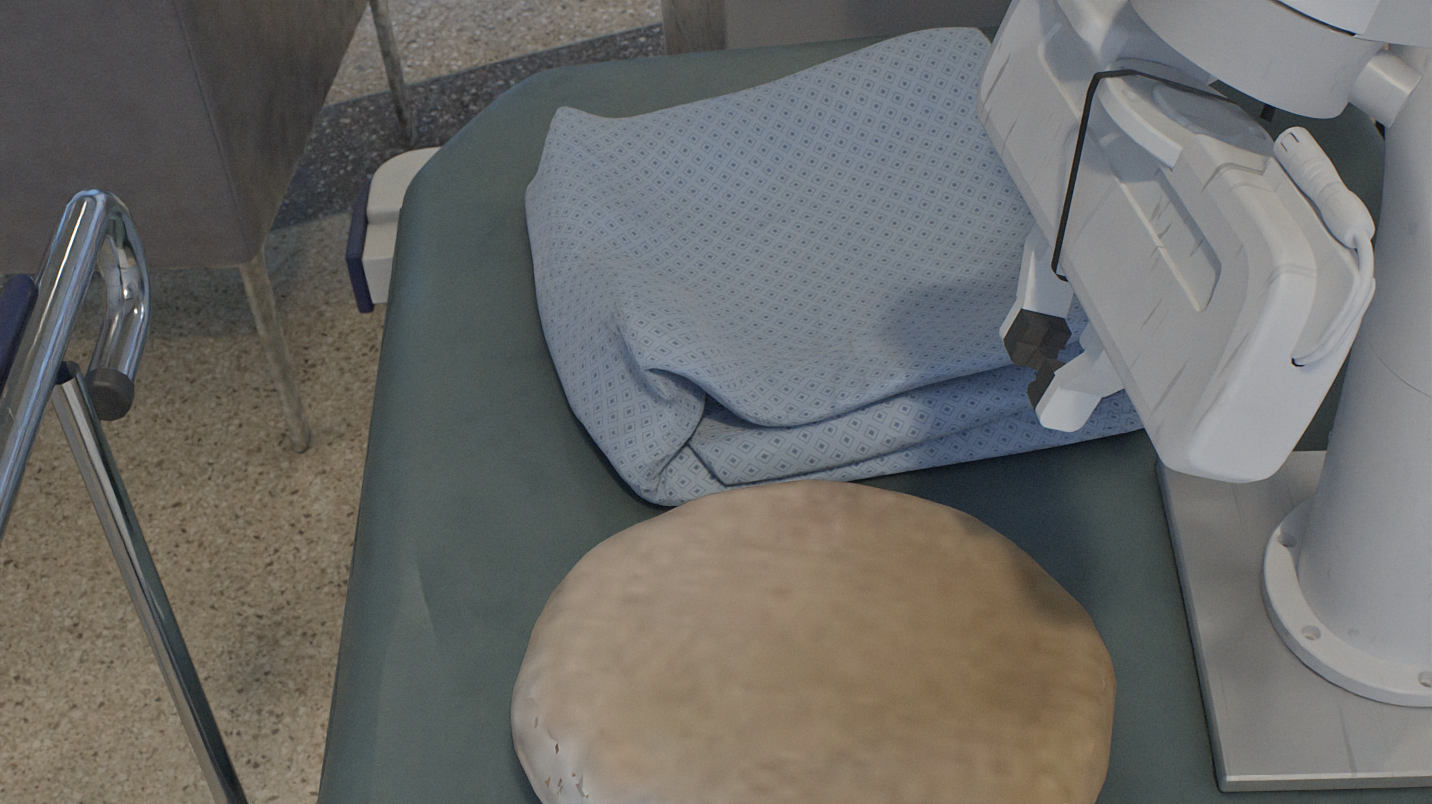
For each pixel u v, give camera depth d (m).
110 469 0.706
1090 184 0.503
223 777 0.838
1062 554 0.762
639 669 0.647
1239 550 0.724
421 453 0.909
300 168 2.499
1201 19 0.431
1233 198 0.431
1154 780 0.667
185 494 2.047
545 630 0.677
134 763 1.769
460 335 0.971
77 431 0.688
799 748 0.608
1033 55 0.544
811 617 0.653
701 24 1.928
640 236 0.934
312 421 2.089
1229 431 0.434
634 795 0.607
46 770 1.788
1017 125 0.550
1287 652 0.680
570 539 0.842
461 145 1.111
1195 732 0.677
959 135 0.922
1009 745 0.593
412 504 0.884
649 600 0.673
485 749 0.763
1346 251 0.404
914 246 0.902
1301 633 0.673
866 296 0.883
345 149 2.509
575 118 0.990
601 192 0.943
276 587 1.904
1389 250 0.557
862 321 0.867
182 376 2.210
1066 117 0.520
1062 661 0.617
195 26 1.650
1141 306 0.469
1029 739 0.593
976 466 0.814
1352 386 0.609
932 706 0.612
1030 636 0.628
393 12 2.780
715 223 0.954
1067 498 0.785
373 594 0.853
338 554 1.919
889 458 0.813
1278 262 0.411
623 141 0.982
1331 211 0.405
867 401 0.791
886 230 0.915
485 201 1.060
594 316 0.862
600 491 0.860
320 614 1.860
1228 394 0.427
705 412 0.856
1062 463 0.802
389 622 0.831
